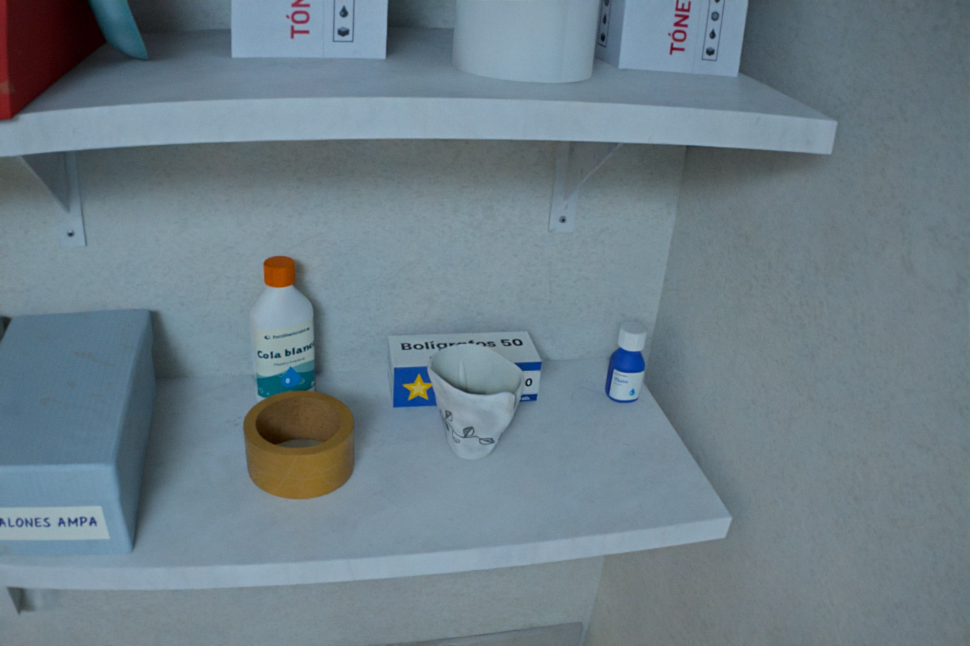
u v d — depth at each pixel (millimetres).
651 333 928
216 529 640
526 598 1108
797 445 643
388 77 507
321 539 642
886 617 514
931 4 439
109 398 626
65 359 670
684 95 532
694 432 832
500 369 750
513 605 1110
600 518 688
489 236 827
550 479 731
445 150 773
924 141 471
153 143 441
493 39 513
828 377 599
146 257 760
